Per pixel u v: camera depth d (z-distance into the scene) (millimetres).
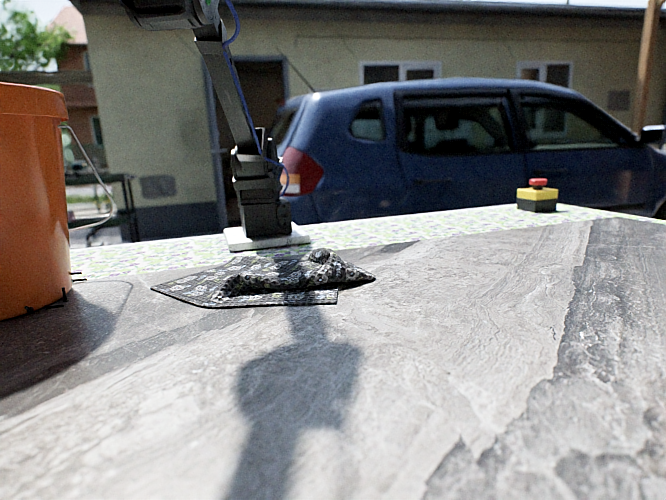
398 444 281
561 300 505
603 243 744
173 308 539
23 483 263
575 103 2891
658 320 441
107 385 369
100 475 267
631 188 2957
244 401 336
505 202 2699
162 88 4918
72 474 269
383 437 288
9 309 522
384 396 334
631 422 291
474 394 331
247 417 316
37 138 518
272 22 5071
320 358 397
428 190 2538
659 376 343
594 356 377
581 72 6380
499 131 4154
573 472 251
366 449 278
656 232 802
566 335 418
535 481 246
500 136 4184
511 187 2692
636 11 5878
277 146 2605
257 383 361
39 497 252
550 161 2760
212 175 5291
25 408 341
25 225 518
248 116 684
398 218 1084
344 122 2448
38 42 17288
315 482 253
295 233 881
